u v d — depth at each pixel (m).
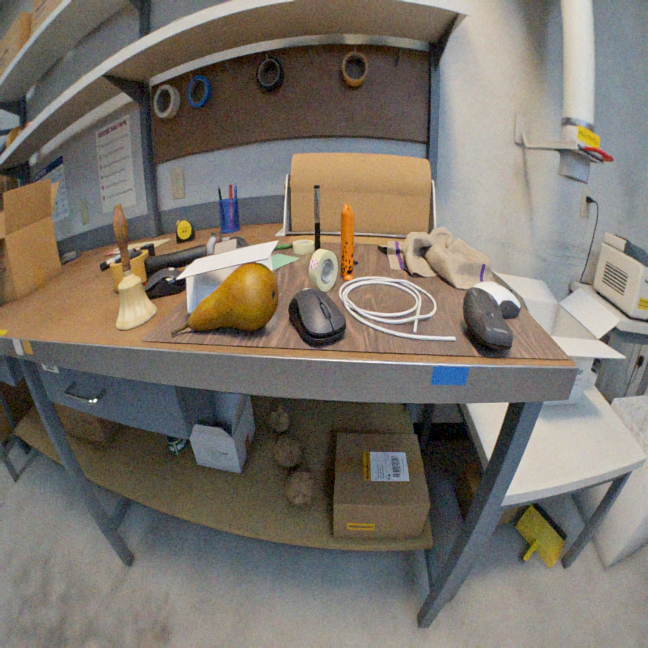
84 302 0.494
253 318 0.328
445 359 0.311
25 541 0.705
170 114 0.856
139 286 0.389
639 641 0.375
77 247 1.153
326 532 0.844
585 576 0.706
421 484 0.797
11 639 0.354
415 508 0.748
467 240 1.042
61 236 1.138
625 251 0.702
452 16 0.535
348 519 0.785
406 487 0.793
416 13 0.567
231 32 0.659
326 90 0.856
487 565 0.887
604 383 0.824
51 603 0.575
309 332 0.322
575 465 0.549
